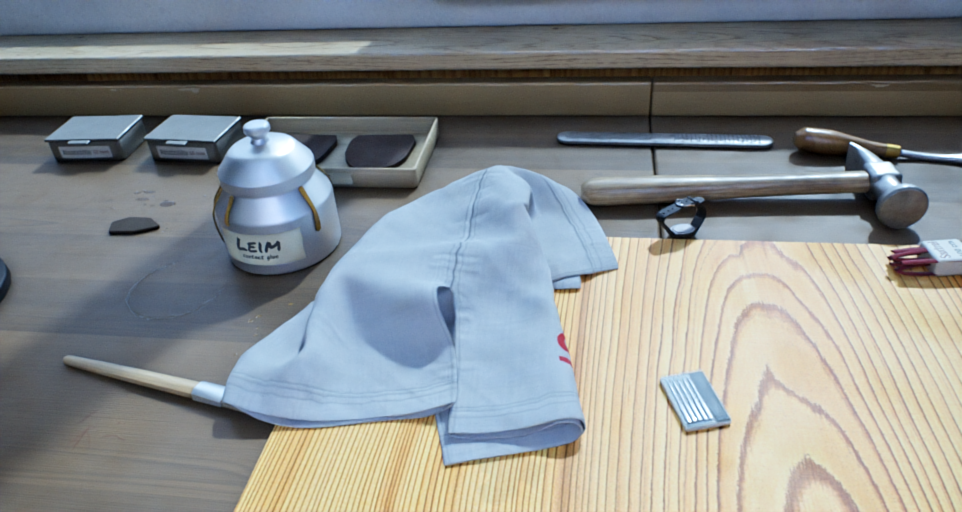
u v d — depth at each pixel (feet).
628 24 2.869
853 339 1.695
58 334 1.915
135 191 2.522
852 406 1.534
